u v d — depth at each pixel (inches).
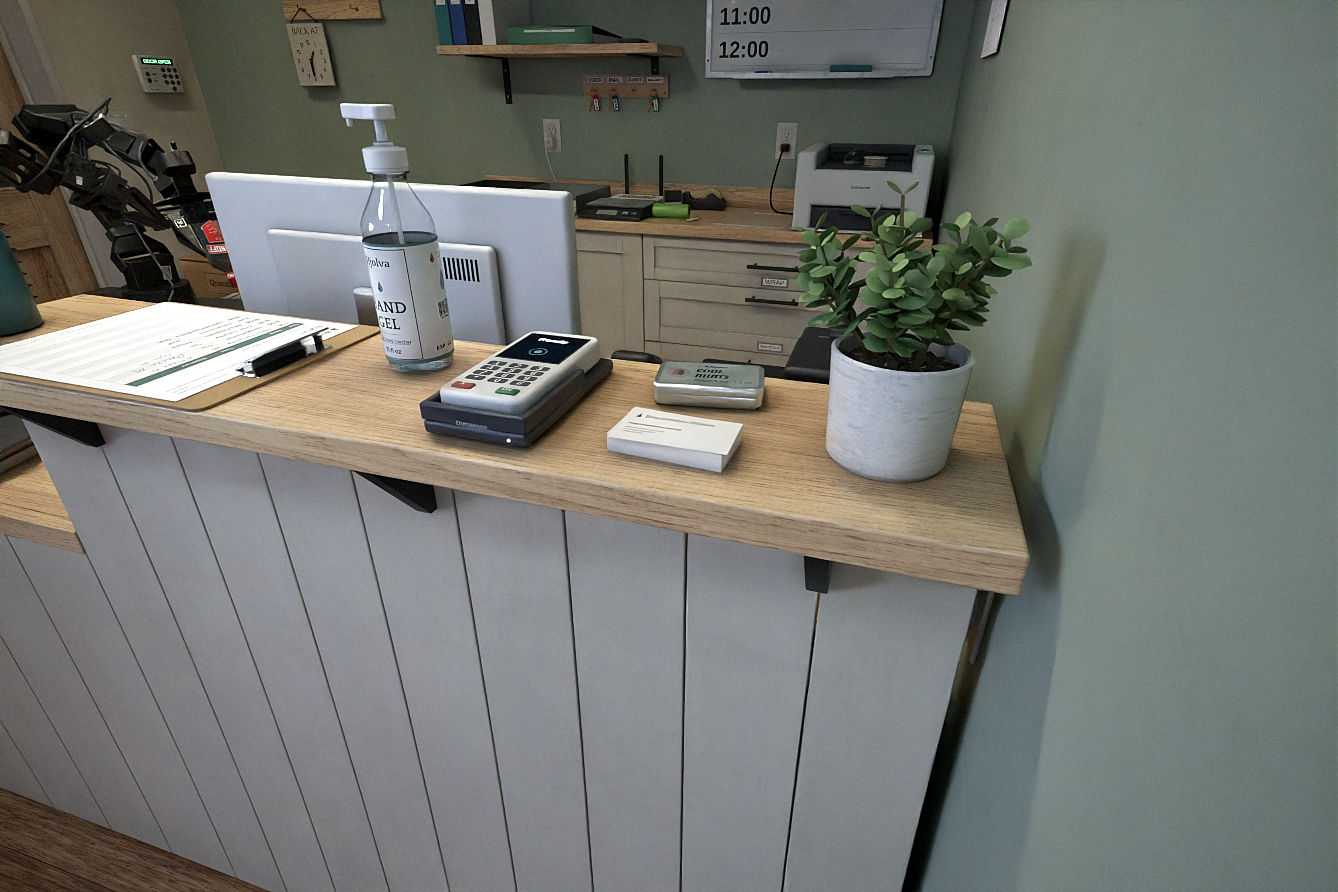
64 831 52.33
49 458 33.06
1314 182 8.52
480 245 30.78
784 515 16.93
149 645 38.06
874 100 86.27
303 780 39.40
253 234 34.54
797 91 88.50
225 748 40.64
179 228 49.55
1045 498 18.00
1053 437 18.11
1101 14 20.22
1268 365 8.84
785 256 82.77
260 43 109.36
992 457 19.53
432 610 29.21
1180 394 11.15
